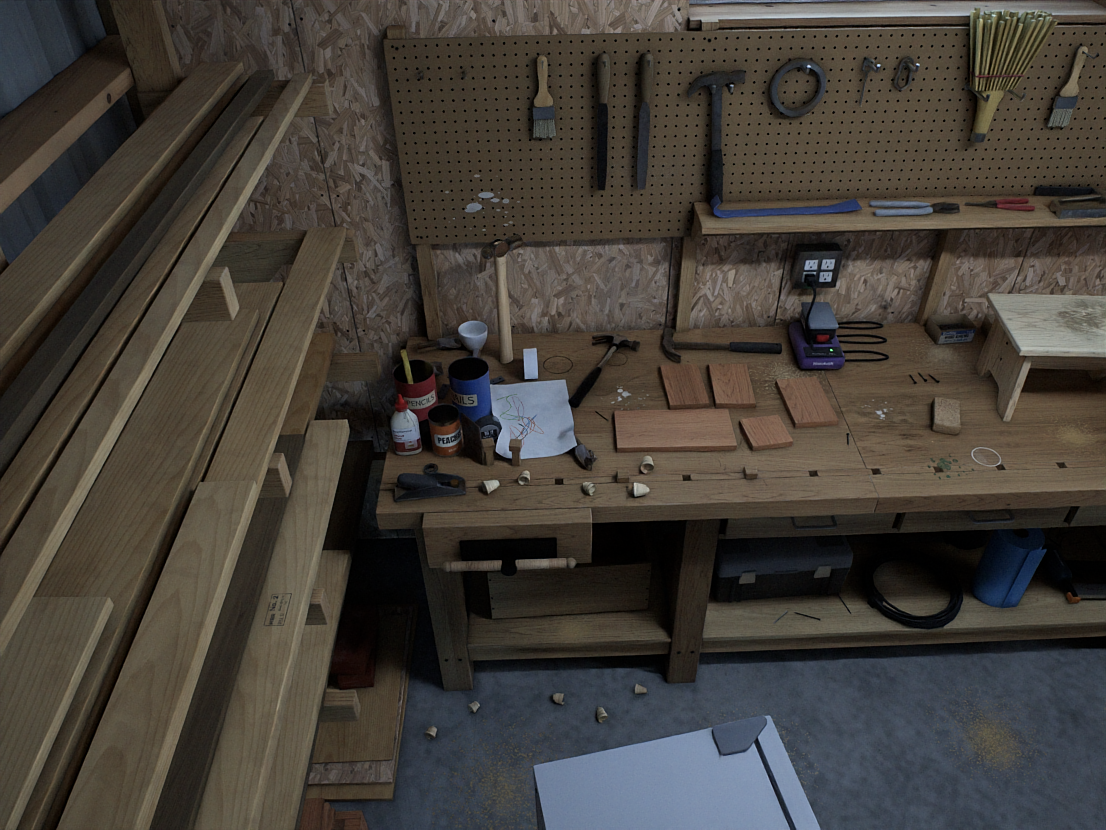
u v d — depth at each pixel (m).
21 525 0.804
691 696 2.570
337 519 2.254
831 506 1.964
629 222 2.231
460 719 2.525
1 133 1.487
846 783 2.353
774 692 2.575
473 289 2.400
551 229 2.238
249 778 1.336
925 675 2.609
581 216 2.217
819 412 2.156
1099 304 2.133
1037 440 2.086
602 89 1.971
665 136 2.085
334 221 2.259
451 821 2.292
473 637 2.476
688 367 2.309
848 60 1.977
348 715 1.904
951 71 1.999
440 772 2.399
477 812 2.308
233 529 1.258
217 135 1.486
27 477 0.855
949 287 2.437
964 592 2.567
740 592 2.521
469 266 2.352
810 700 2.552
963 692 2.561
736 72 1.961
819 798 2.322
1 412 0.905
